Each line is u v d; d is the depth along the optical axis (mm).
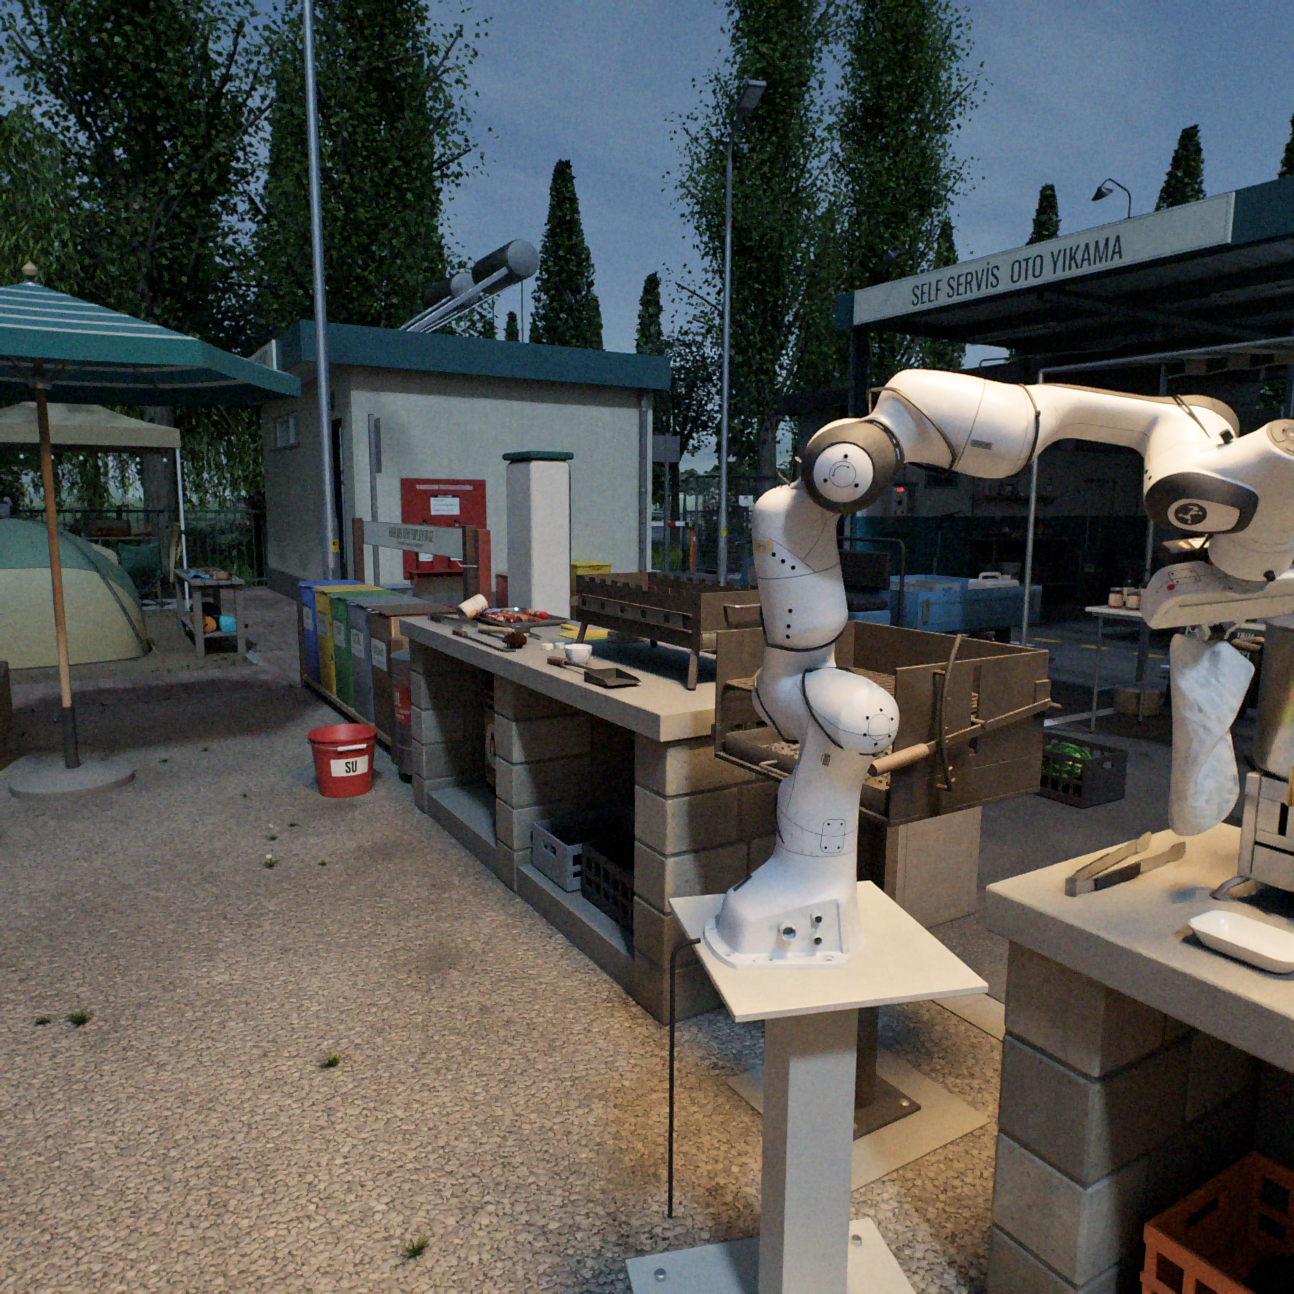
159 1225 1671
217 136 13299
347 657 5339
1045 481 12919
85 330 3324
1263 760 1300
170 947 2707
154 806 3945
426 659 3778
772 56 18185
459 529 4874
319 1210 1709
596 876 2752
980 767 1704
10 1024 2306
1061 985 1336
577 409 10278
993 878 3246
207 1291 1533
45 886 3125
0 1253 1607
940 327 11542
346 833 3641
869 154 19952
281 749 4857
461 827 3513
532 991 2477
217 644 8344
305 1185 1771
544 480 4898
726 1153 1866
